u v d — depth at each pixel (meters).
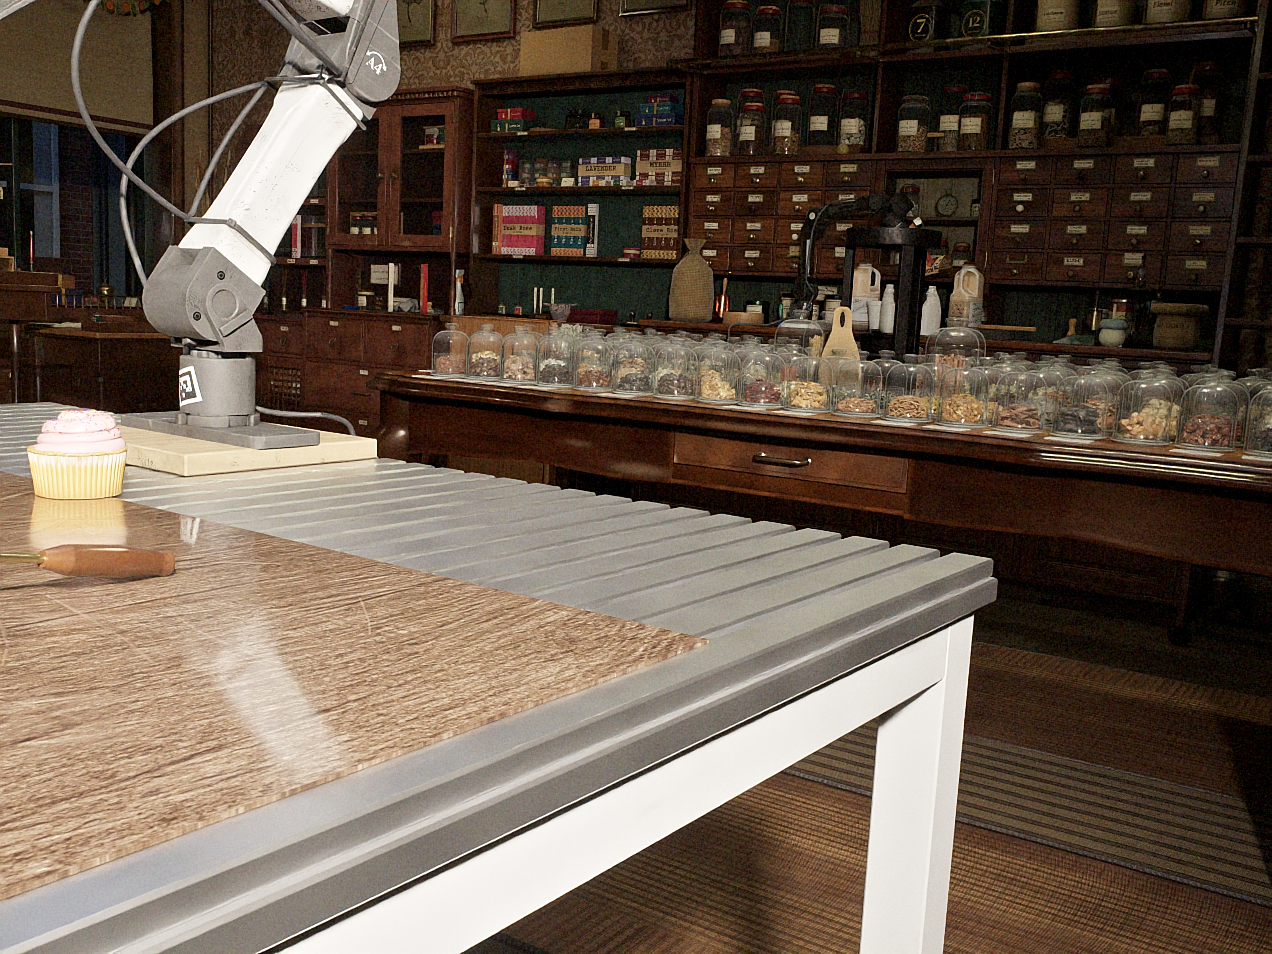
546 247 5.834
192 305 0.995
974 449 2.065
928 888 0.772
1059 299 4.545
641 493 5.037
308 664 0.482
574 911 1.931
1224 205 4.017
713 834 2.238
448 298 6.197
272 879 0.330
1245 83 4.142
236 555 0.668
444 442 2.818
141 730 0.403
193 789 0.358
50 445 0.804
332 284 6.320
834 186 4.763
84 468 0.806
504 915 0.424
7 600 0.553
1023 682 3.281
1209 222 4.046
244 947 0.320
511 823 0.405
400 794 0.368
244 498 0.865
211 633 0.518
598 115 5.497
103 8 6.458
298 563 0.657
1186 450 1.991
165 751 0.386
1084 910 2.020
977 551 4.281
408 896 0.383
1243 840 2.321
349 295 6.546
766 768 0.571
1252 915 2.032
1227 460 1.879
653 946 1.838
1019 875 2.135
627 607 0.606
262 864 0.327
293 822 0.344
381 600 0.587
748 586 0.670
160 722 0.411
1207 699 3.213
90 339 4.449
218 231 1.019
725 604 0.622
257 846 0.328
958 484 2.157
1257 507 1.899
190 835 0.333
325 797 0.362
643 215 5.454
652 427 2.500
